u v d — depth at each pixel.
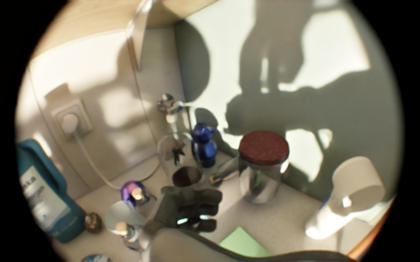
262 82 0.207
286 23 0.130
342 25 0.078
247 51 0.198
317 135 0.171
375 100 0.085
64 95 0.178
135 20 0.189
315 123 0.167
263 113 0.233
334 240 0.124
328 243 0.125
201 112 0.379
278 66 0.173
